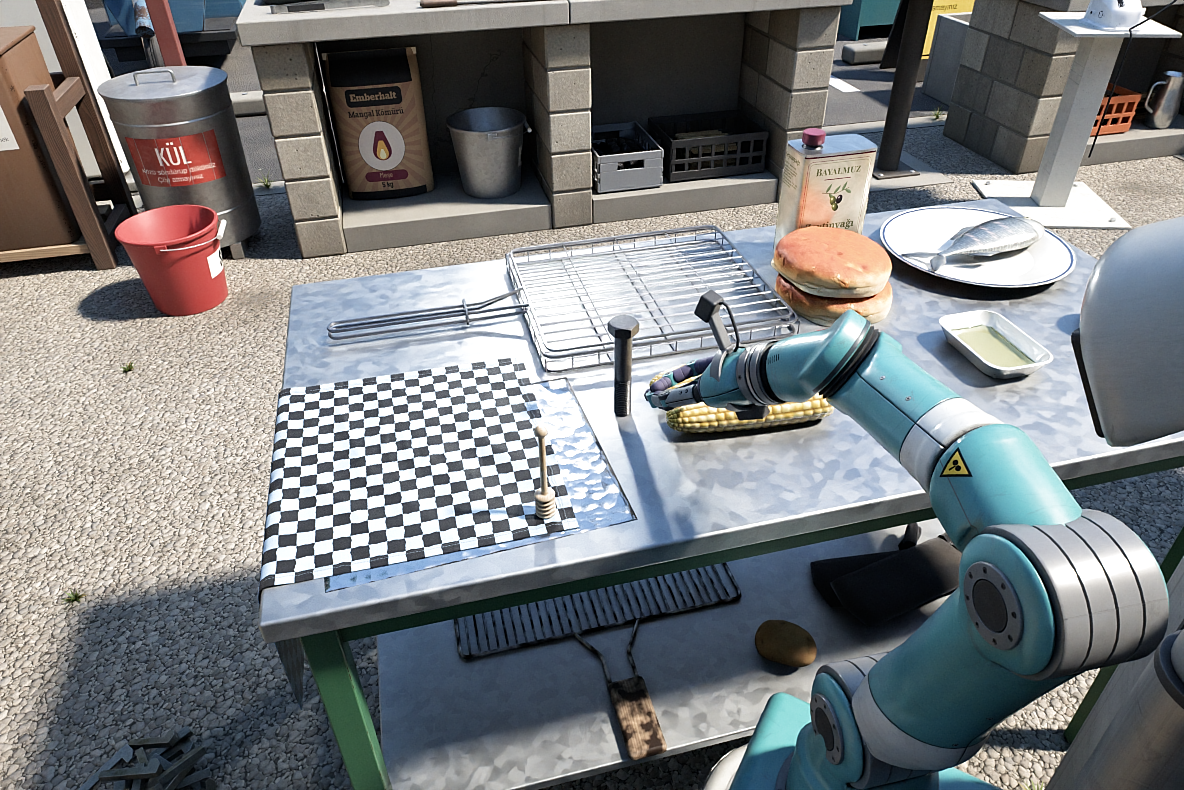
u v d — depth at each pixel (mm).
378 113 2910
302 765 1374
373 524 801
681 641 1211
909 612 1249
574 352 1050
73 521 1853
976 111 3663
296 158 2707
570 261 1198
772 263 1149
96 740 1416
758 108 3295
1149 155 3618
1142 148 3586
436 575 748
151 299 2689
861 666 710
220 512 1871
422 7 2561
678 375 850
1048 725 1418
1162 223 309
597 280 1207
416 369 1022
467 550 772
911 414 564
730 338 1073
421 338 1082
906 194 3330
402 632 1230
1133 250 307
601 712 1118
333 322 1073
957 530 505
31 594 1681
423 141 3027
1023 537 456
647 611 1256
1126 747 380
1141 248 304
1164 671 354
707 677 1161
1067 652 434
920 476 545
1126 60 3831
